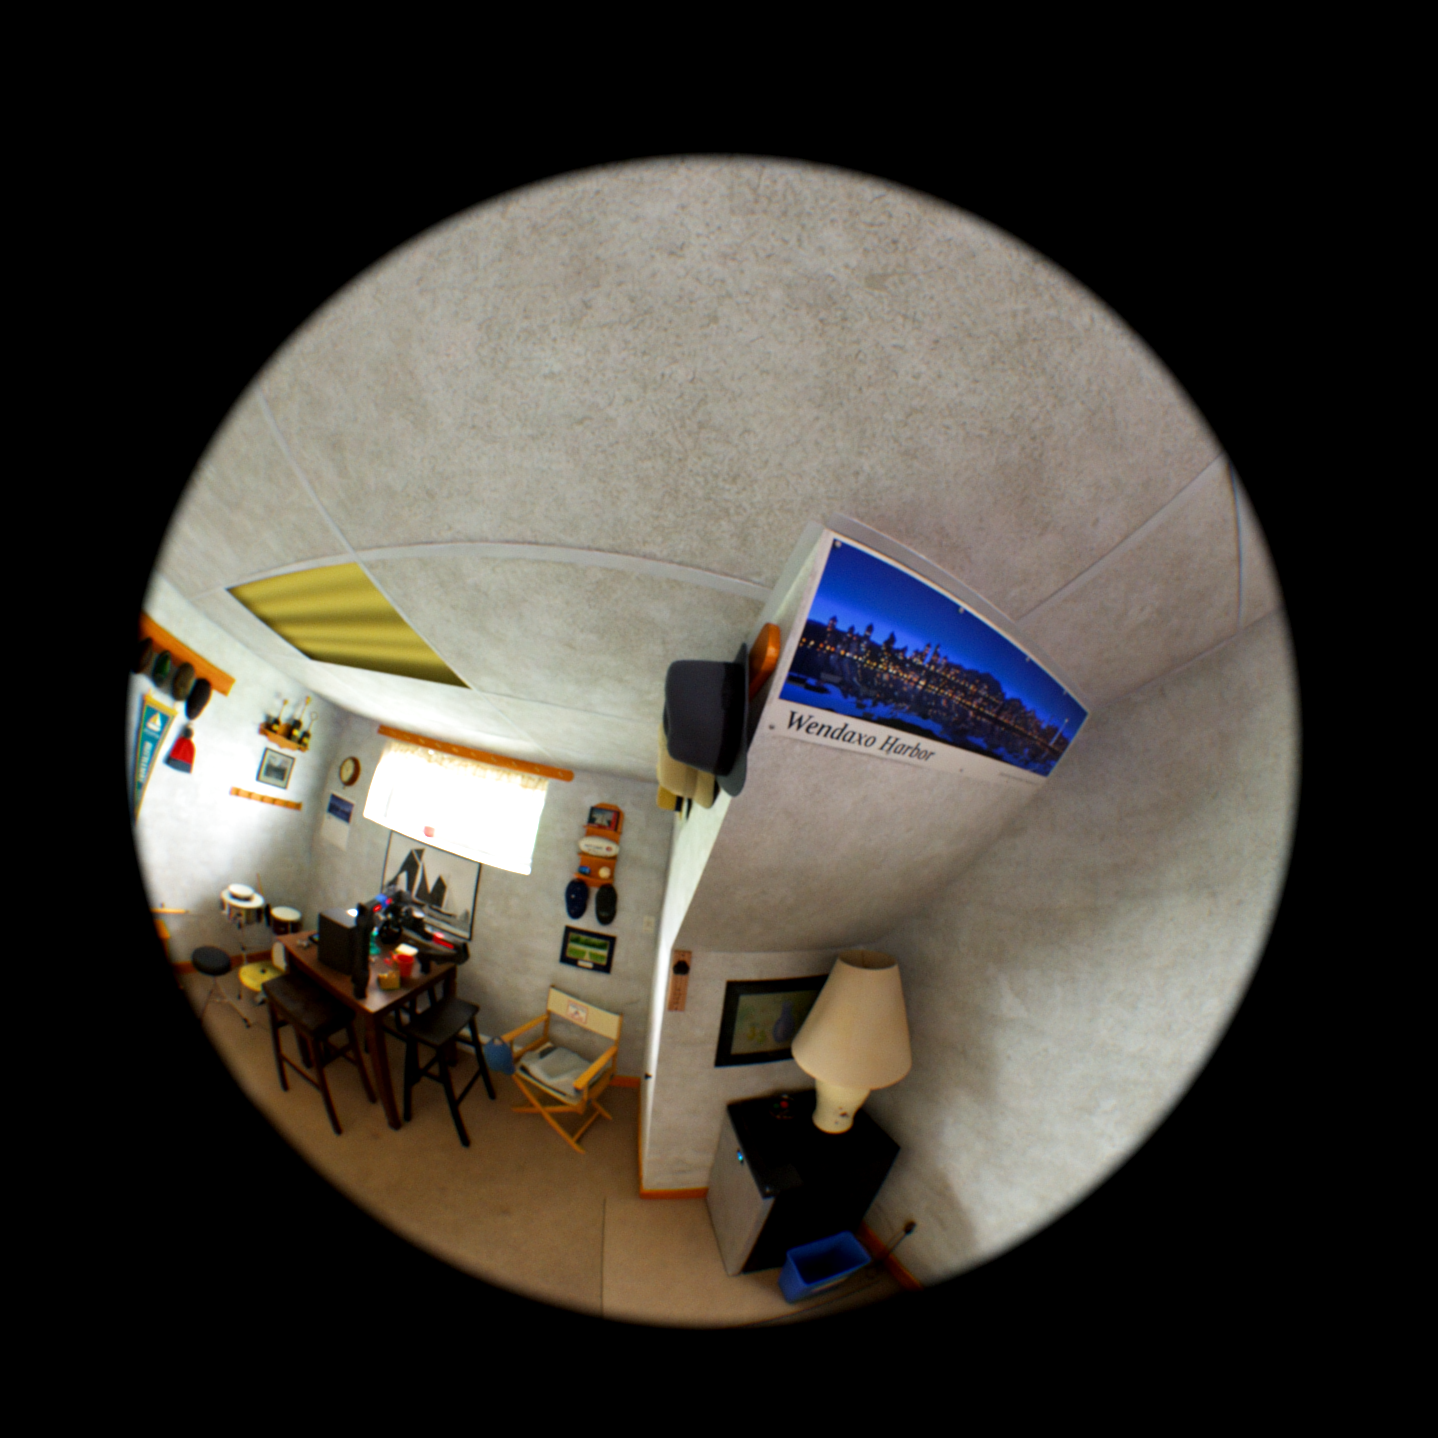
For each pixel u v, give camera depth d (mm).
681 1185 455
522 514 275
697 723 391
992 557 239
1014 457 126
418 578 350
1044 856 508
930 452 163
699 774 611
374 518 211
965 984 594
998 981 494
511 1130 564
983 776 507
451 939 1026
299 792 995
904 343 80
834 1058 555
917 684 386
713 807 632
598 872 1725
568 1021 1338
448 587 384
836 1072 520
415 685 816
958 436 137
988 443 128
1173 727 193
